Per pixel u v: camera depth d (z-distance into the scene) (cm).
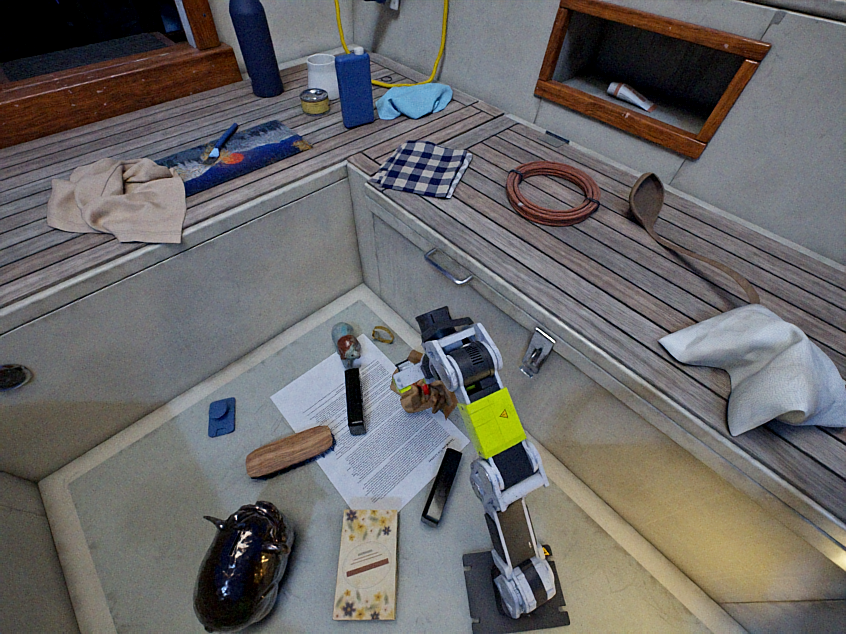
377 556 72.4
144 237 70.2
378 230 94.9
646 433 62.2
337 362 103.1
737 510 56.5
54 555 74.3
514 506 59.5
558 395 75.0
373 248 102.6
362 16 130.4
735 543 60.3
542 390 78.2
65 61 104.6
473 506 81.8
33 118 90.6
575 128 95.4
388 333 109.4
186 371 93.7
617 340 58.5
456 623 69.7
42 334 66.4
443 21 105.2
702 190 81.8
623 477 73.3
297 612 70.2
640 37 93.6
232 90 111.2
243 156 88.7
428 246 78.2
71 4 284.3
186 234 73.5
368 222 96.6
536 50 93.6
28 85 91.8
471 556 75.4
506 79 102.8
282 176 84.2
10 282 63.8
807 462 47.5
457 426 92.7
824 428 50.3
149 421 92.3
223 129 96.7
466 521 80.0
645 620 70.4
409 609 70.8
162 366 87.9
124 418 89.3
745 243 73.0
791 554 53.4
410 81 117.1
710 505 60.0
